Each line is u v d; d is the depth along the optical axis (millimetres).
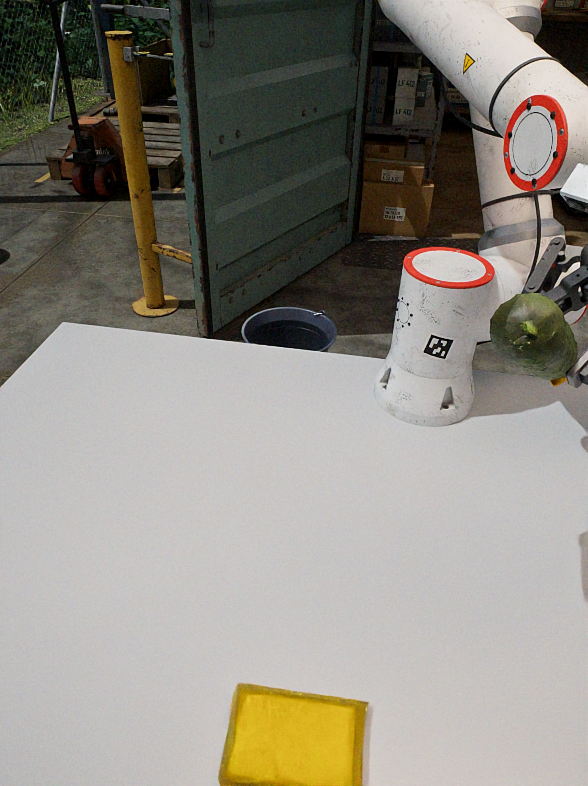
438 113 2903
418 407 816
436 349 769
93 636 567
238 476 742
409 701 526
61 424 812
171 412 839
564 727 512
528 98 513
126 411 838
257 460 766
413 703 525
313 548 657
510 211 783
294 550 654
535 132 513
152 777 473
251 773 460
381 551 656
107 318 2392
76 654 553
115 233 3081
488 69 569
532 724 513
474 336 774
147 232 2247
